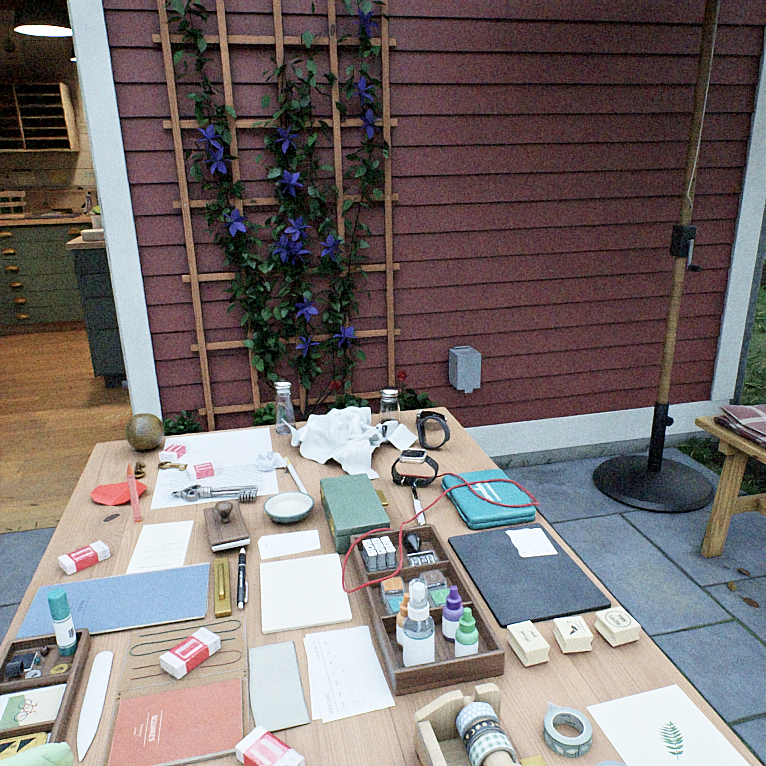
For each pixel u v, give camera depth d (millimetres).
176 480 1162
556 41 2309
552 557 905
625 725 643
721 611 1904
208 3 2032
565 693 684
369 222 2362
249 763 601
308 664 730
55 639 758
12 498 2645
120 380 3946
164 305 2294
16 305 5130
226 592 842
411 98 2261
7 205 4952
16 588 2079
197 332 2311
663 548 2213
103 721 662
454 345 2593
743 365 2956
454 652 735
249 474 1179
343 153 2269
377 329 2496
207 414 2414
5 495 2671
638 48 2382
